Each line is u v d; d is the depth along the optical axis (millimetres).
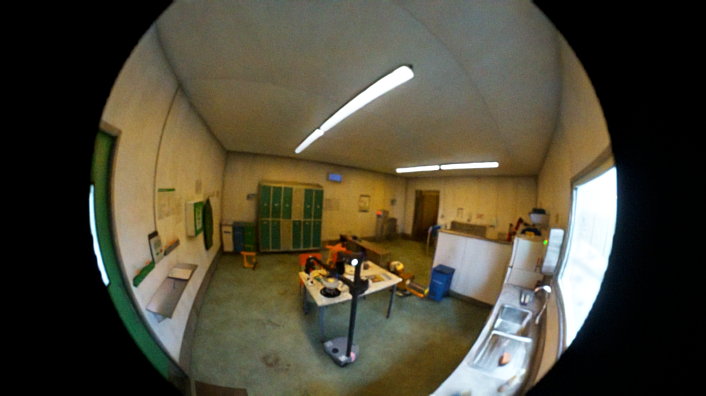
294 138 2832
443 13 364
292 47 746
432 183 6161
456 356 990
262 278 2731
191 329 746
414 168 4692
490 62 563
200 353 541
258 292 2234
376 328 1778
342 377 919
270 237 3966
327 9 457
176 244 1012
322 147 3425
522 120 985
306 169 4896
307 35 652
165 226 866
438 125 1785
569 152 430
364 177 6052
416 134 2224
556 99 379
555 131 698
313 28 598
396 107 1548
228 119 1763
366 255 4533
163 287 547
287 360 1037
